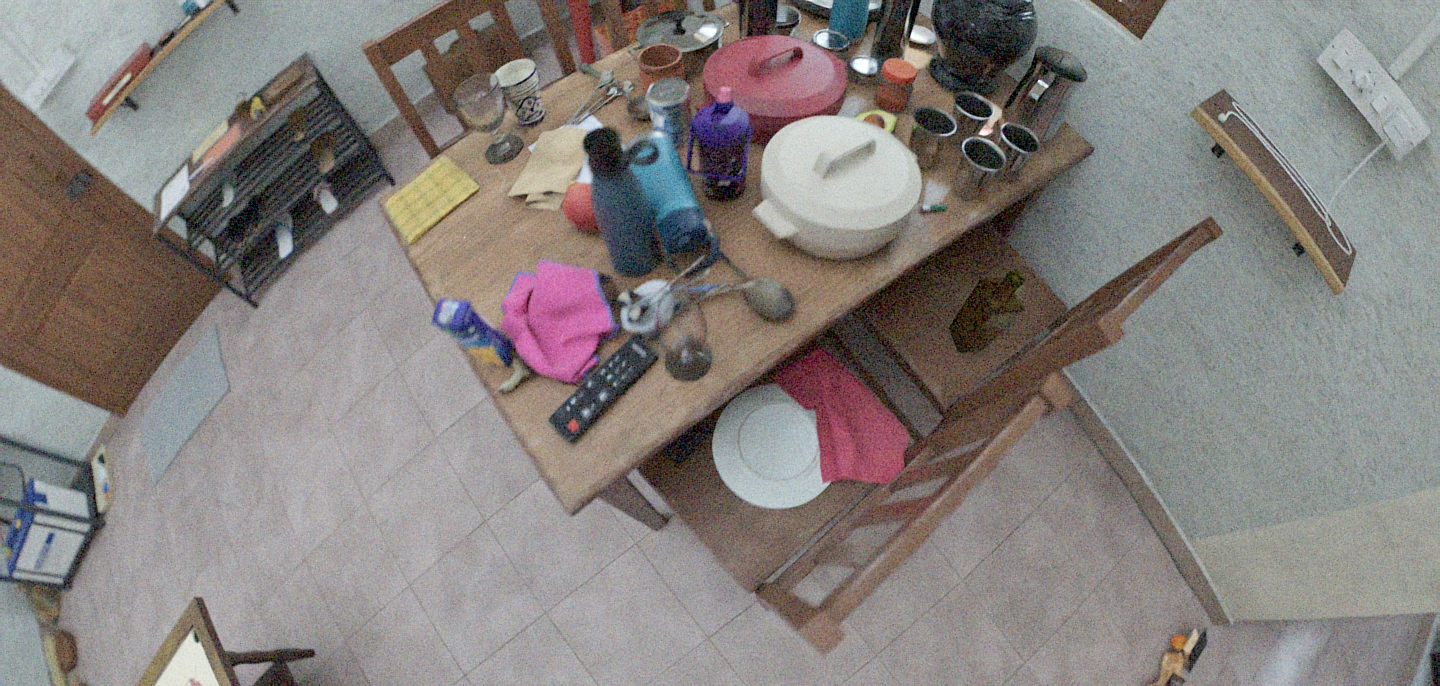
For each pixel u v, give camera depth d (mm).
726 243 805
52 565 1214
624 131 853
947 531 1478
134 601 1397
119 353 1352
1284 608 1080
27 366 898
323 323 1604
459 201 820
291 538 1462
